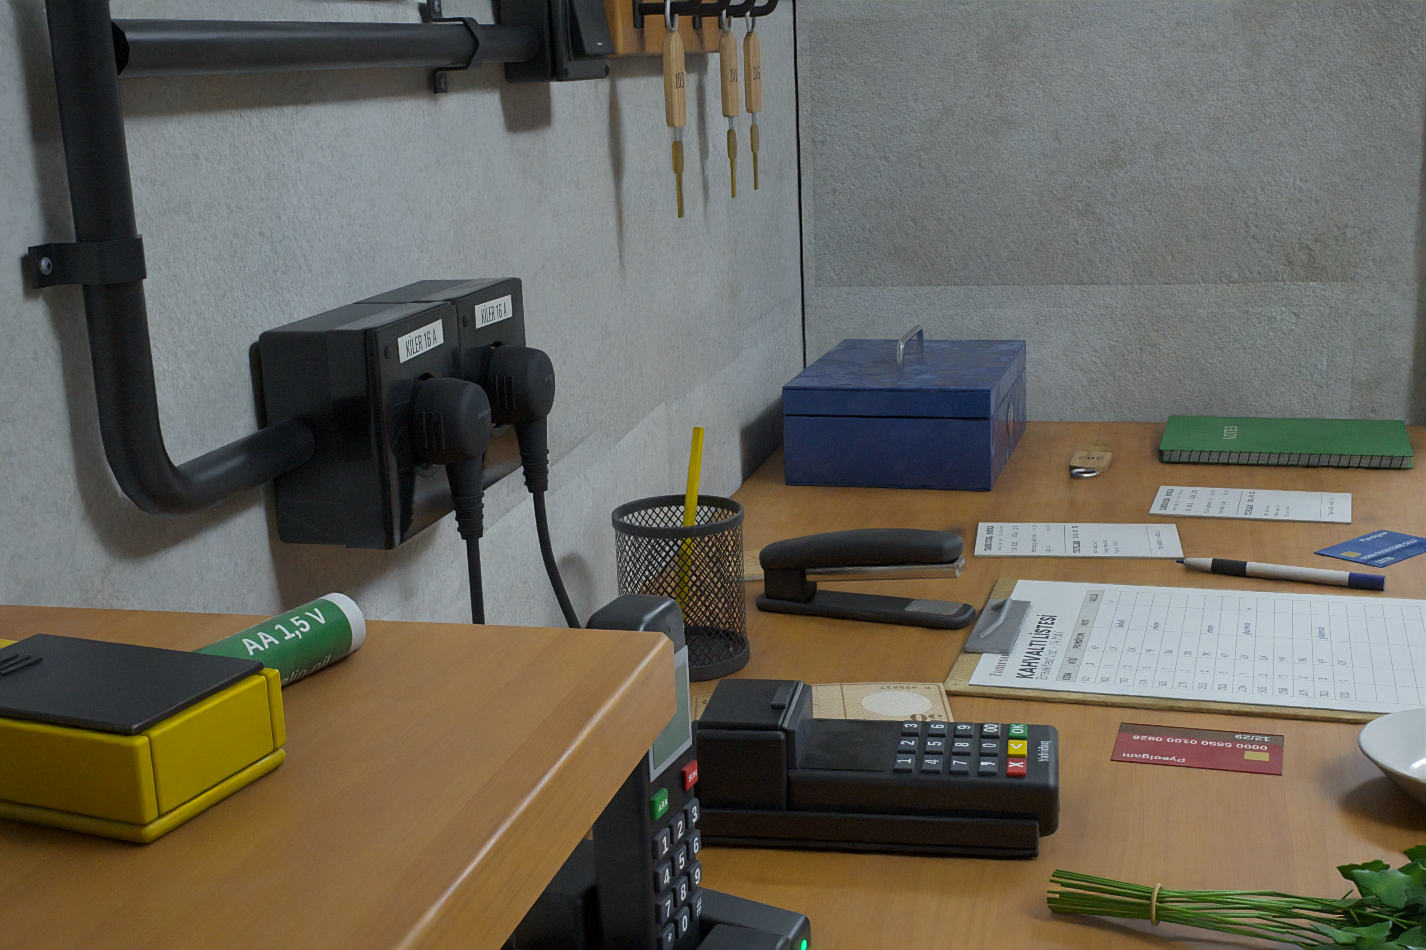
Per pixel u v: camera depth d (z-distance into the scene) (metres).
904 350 1.672
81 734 0.309
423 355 0.762
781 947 0.707
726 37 1.294
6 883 0.297
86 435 0.626
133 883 0.295
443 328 0.782
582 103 1.136
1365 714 0.968
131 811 0.307
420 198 0.897
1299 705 0.981
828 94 1.758
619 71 1.209
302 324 0.746
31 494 0.597
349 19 0.817
